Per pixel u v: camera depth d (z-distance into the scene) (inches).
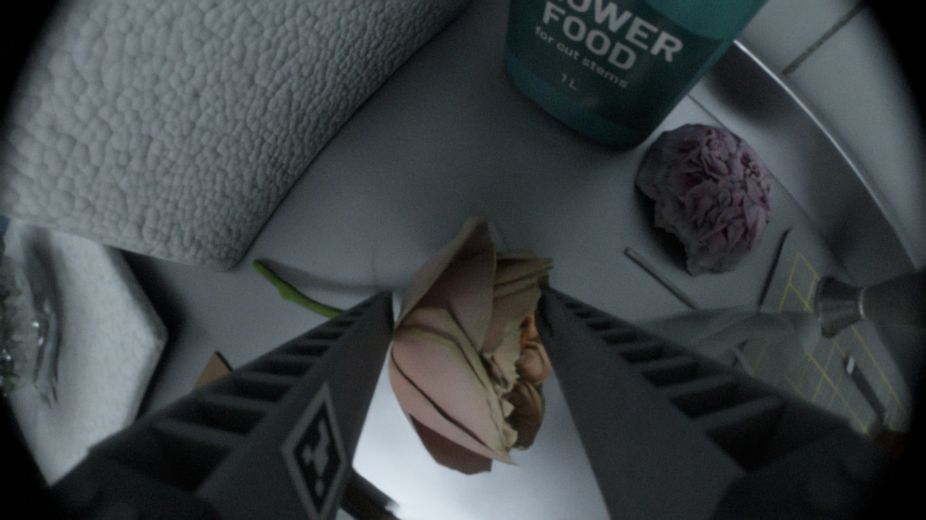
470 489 5.95
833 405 5.62
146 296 6.09
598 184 6.86
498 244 6.70
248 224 6.20
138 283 6.14
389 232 6.78
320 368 2.03
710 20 2.91
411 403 3.89
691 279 6.50
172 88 3.02
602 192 6.83
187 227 4.67
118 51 2.05
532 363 5.07
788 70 4.73
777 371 3.39
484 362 3.59
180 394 6.28
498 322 3.69
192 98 3.40
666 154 6.17
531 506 5.85
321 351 2.50
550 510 5.82
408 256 6.70
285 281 6.18
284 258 6.75
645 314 6.42
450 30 7.60
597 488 5.86
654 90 4.65
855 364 5.57
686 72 4.01
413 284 4.21
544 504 5.85
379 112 7.23
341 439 2.18
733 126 6.83
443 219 6.80
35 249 5.78
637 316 6.42
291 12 3.84
